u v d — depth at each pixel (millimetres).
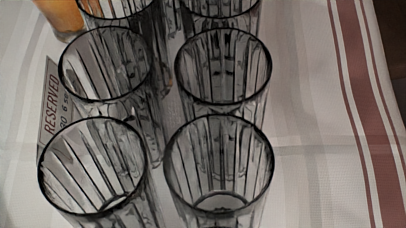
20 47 579
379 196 450
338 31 564
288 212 449
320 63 541
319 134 492
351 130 491
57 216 459
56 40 582
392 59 897
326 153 480
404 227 432
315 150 482
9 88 546
